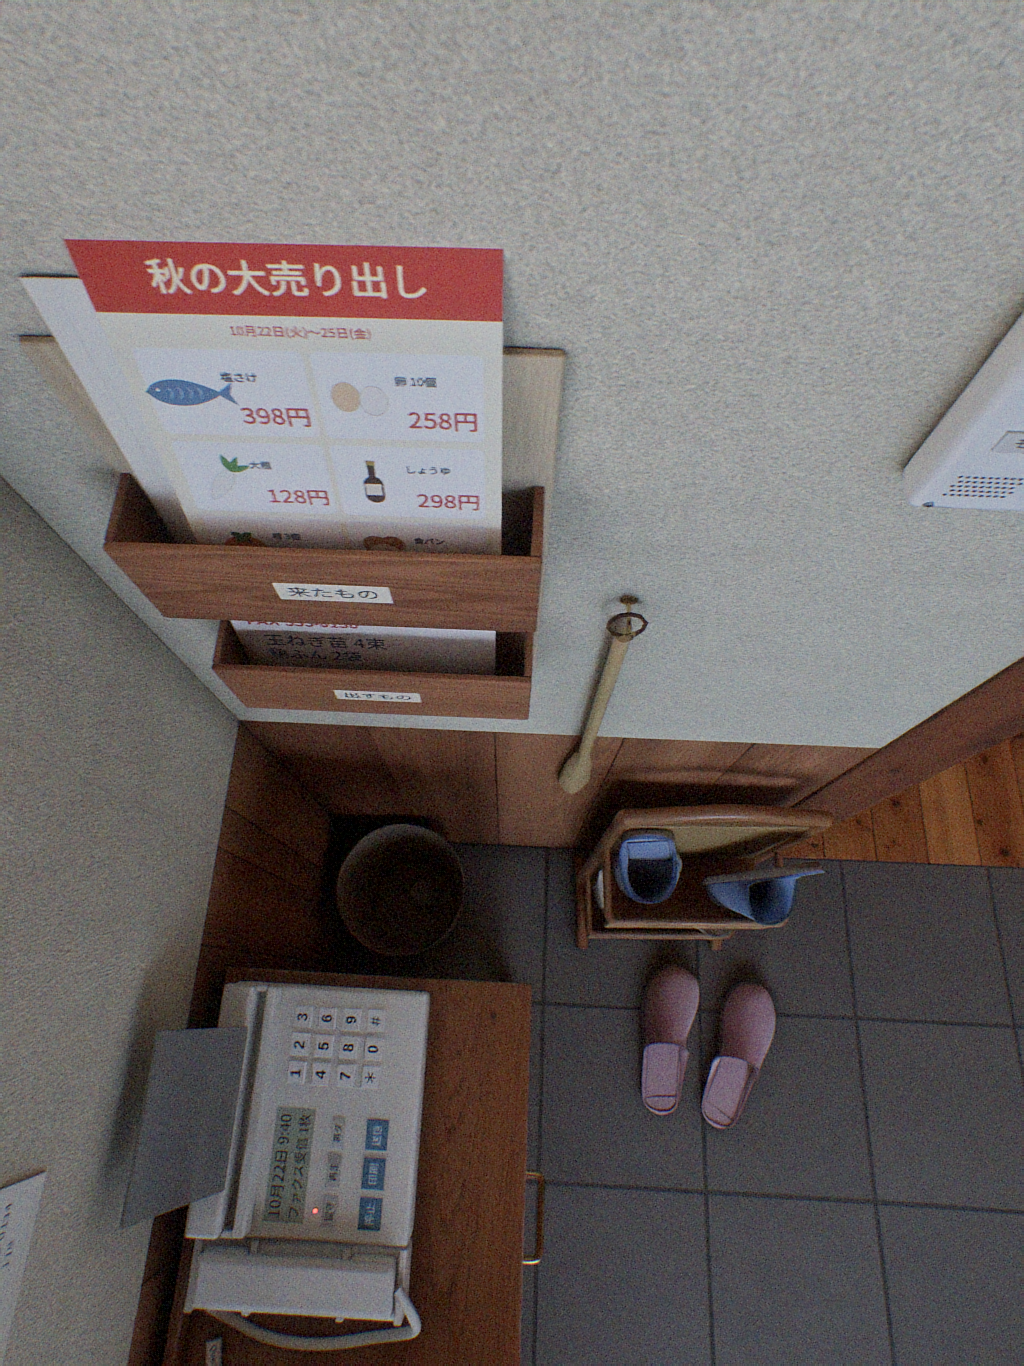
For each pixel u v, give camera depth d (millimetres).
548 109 276
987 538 513
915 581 570
